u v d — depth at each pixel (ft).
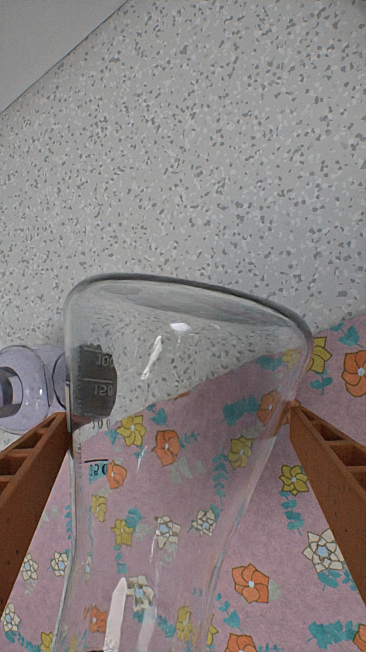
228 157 0.900
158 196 0.968
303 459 0.477
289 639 0.841
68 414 0.498
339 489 0.371
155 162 0.971
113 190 1.017
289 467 0.839
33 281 1.120
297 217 0.843
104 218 1.028
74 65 1.062
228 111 0.899
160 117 0.965
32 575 1.110
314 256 0.830
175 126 0.950
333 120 0.814
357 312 0.799
